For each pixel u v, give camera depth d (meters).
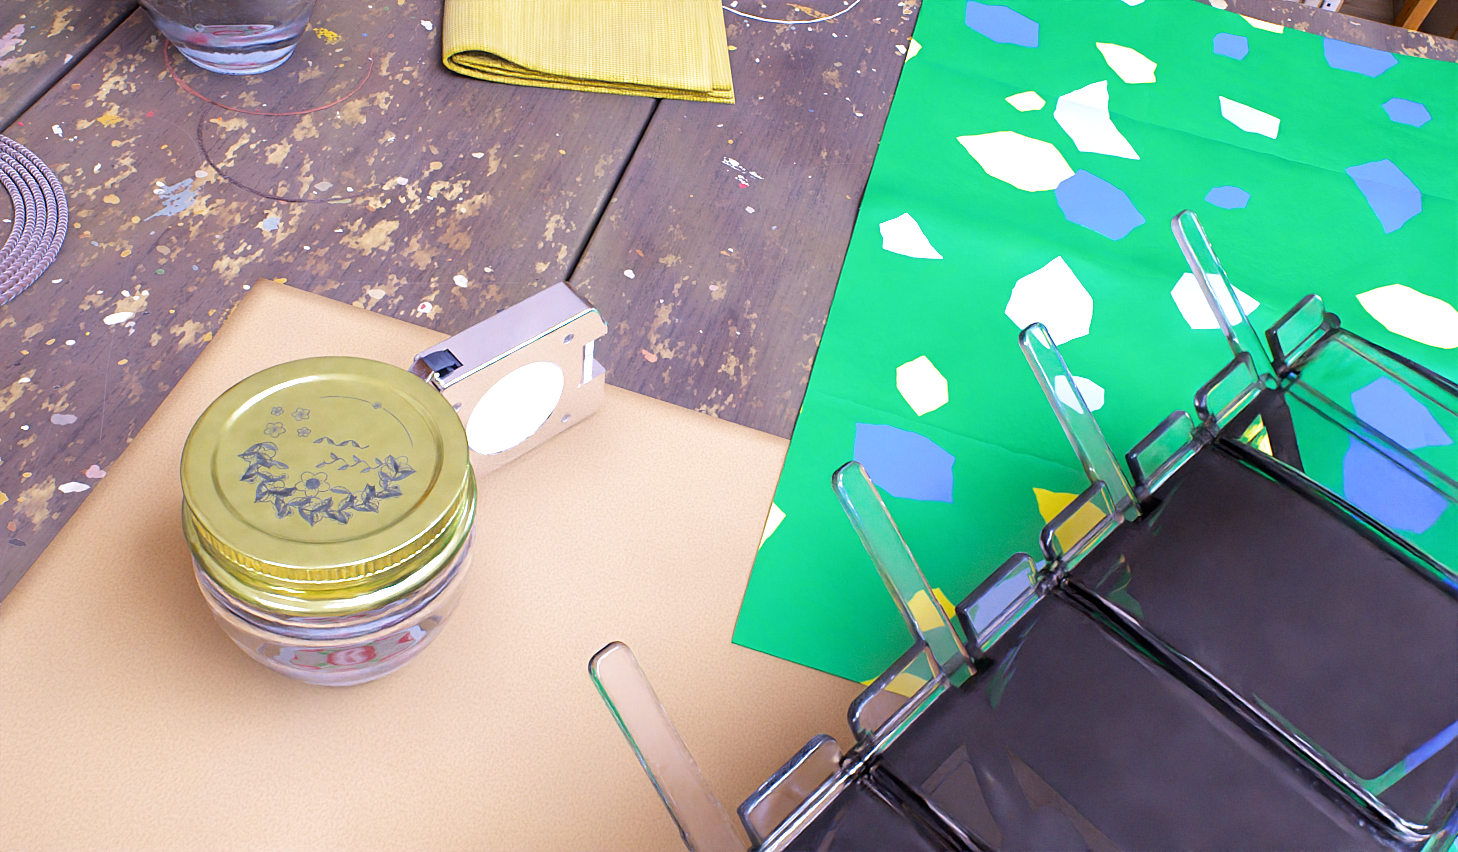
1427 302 0.573
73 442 0.424
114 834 0.350
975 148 0.597
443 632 0.400
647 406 0.470
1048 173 0.593
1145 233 0.576
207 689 0.378
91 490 0.413
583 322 0.416
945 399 0.494
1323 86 0.670
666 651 0.407
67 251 0.474
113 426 0.430
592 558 0.425
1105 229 0.573
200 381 0.446
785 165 0.570
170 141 0.518
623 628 0.410
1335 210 0.605
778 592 0.427
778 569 0.432
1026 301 0.536
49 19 0.551
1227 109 0.644
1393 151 0.642
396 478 0.336
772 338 0.502
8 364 0.439
